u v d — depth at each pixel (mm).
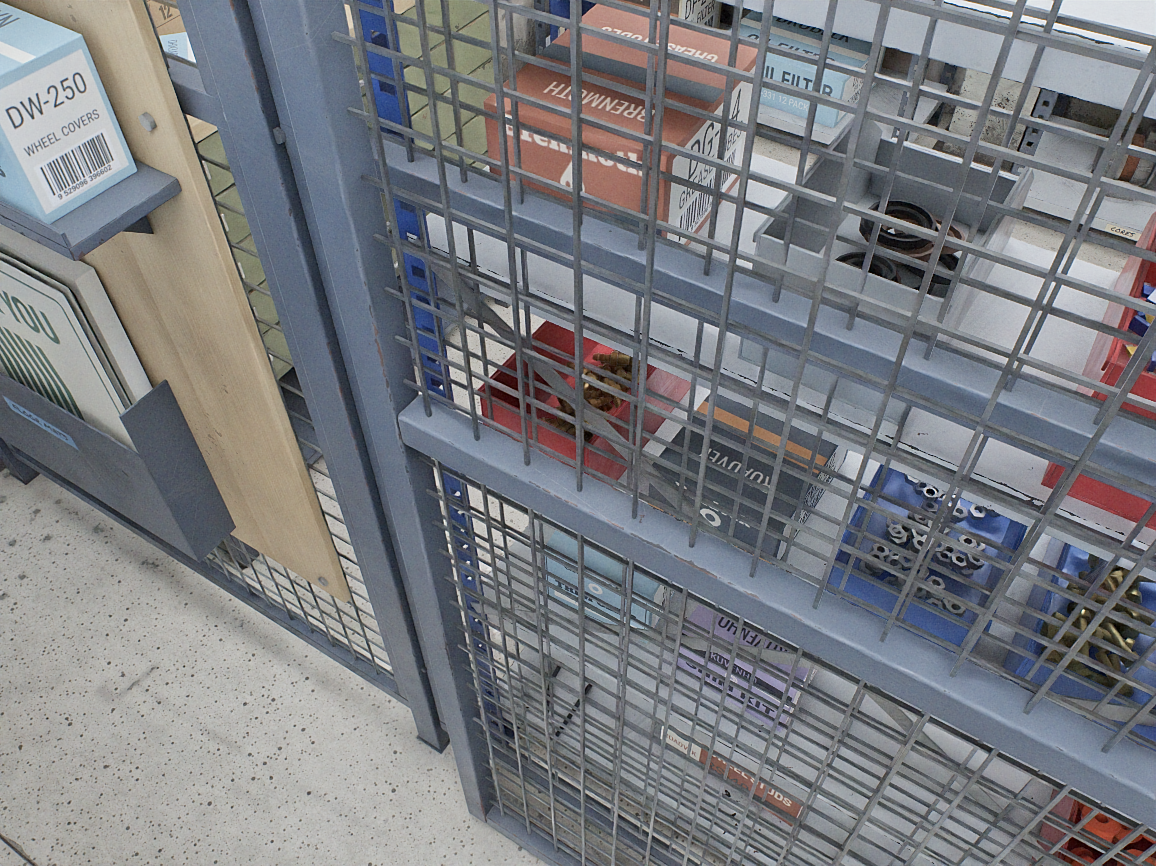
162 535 1433
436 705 1579
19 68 758
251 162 820
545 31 3270
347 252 705
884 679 691
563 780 1558
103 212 847
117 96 846
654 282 668
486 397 903
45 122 794
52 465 1517
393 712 1754
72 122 814
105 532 2019
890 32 532
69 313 1106
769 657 1021
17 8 841
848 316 625
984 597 954
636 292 684
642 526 754
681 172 791
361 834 1613
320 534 1288
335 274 734
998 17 498
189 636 1858
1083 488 682
